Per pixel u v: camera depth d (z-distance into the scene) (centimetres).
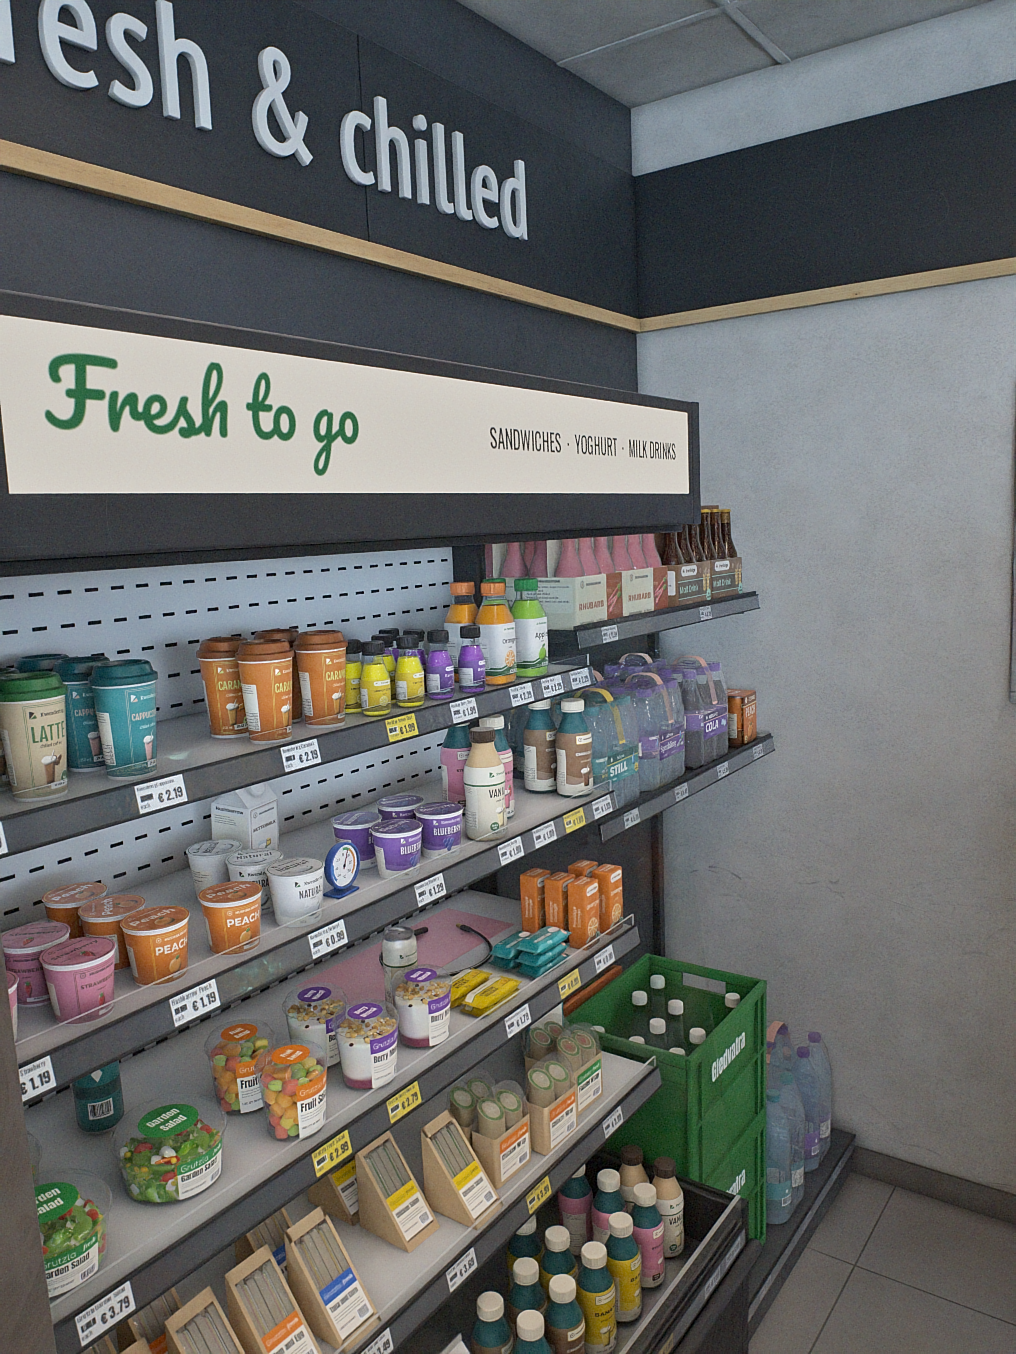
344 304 191.6
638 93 264.2
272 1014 157.8
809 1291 235.4
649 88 261.3
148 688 111.4
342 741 133.5
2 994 73.0
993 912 247.8
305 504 99.2
